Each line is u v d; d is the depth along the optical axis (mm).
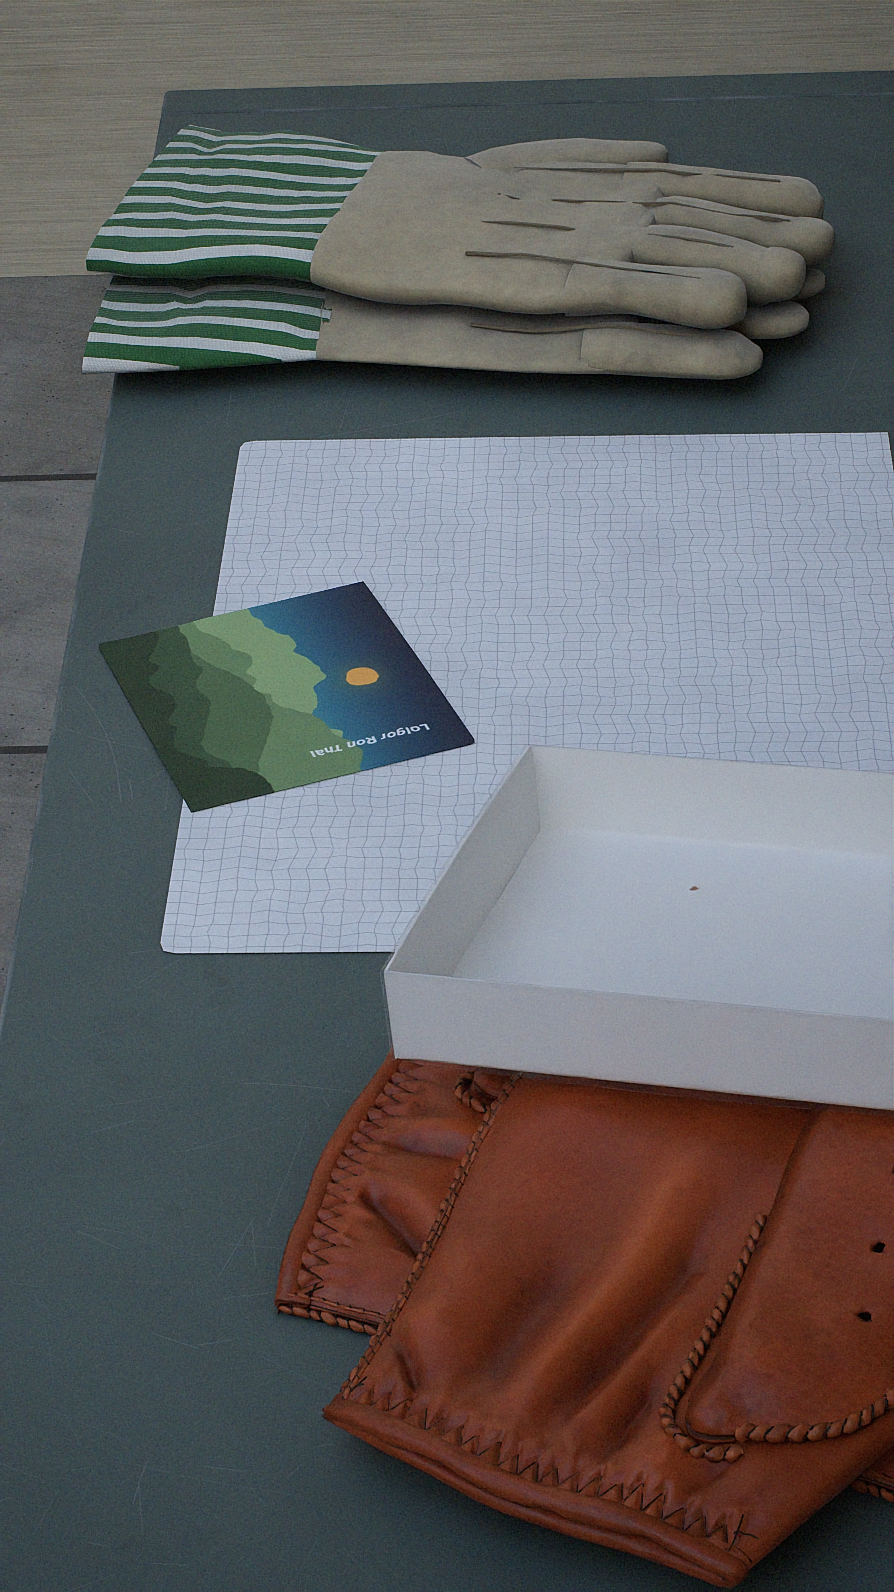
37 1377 794
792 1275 768
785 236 1201
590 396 1169
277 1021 898
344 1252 812
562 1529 736
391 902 938
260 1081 879
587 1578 739
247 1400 786
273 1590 739
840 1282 765
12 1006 907
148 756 1000
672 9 3058
